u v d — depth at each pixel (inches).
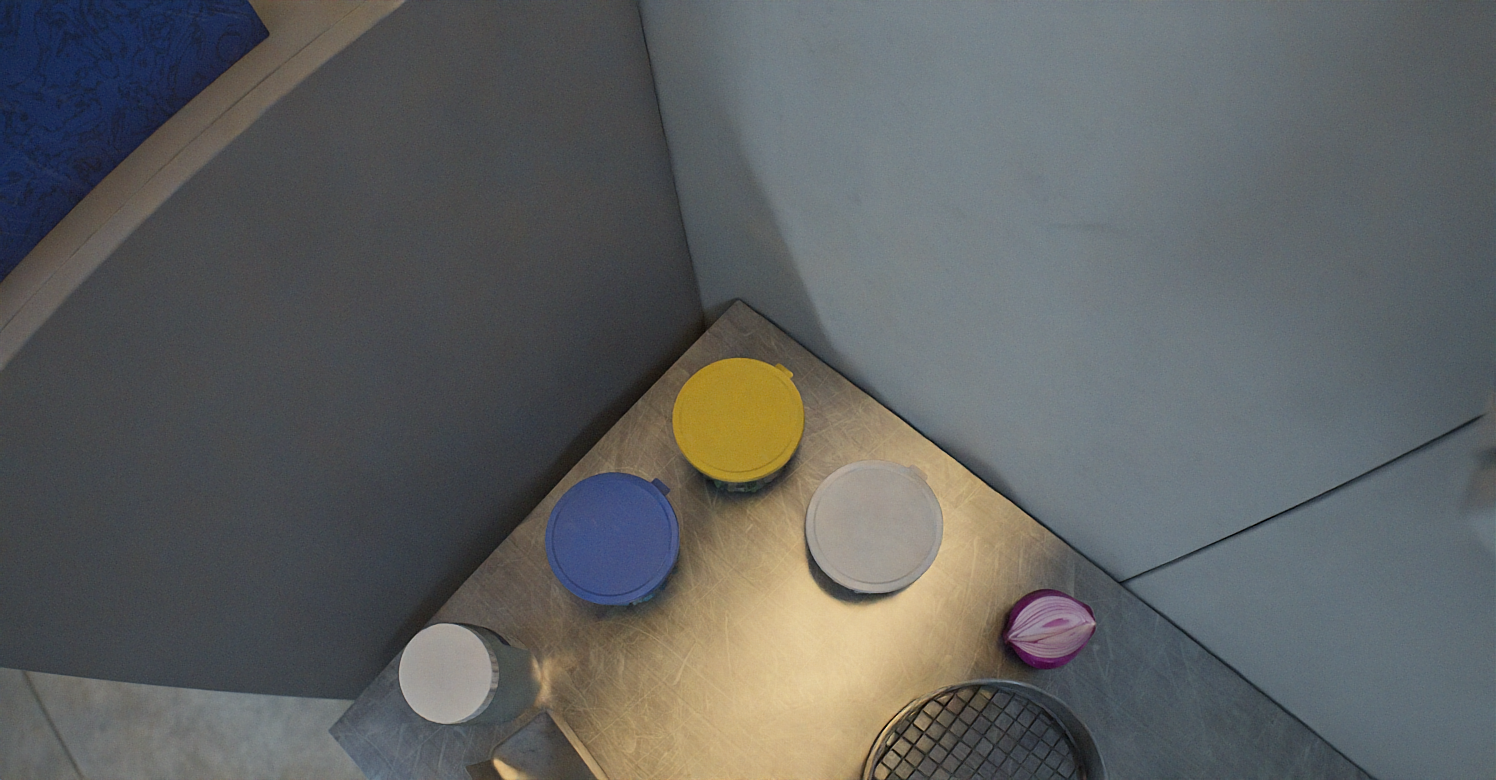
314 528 22.72
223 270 14.73
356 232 17.36
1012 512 28.89
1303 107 10.14
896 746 25.74
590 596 24.90
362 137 15.78
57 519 14.07
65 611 15.46
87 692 56.12
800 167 21.71
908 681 26.60
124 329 13.34
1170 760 25.15
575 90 20.50
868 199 20.65
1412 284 10.79
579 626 27.45
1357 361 12.81
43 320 11.64
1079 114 13.51
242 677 23.69
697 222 29.71
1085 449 22.65
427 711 21.79
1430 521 14.02
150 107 12.84
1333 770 24.58
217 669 22.22
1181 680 26.25
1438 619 15.87
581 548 25.58
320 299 17.66
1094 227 15.53
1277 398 15.16
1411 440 13.02
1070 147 14.31
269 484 19.83
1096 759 23.63
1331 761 24.72
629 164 24.87
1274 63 9.97
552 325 27.32
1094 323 17.94
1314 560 18.17
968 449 28.63
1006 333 21.00
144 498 16.11
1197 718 25.68
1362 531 15.96
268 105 13.37
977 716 25.65
